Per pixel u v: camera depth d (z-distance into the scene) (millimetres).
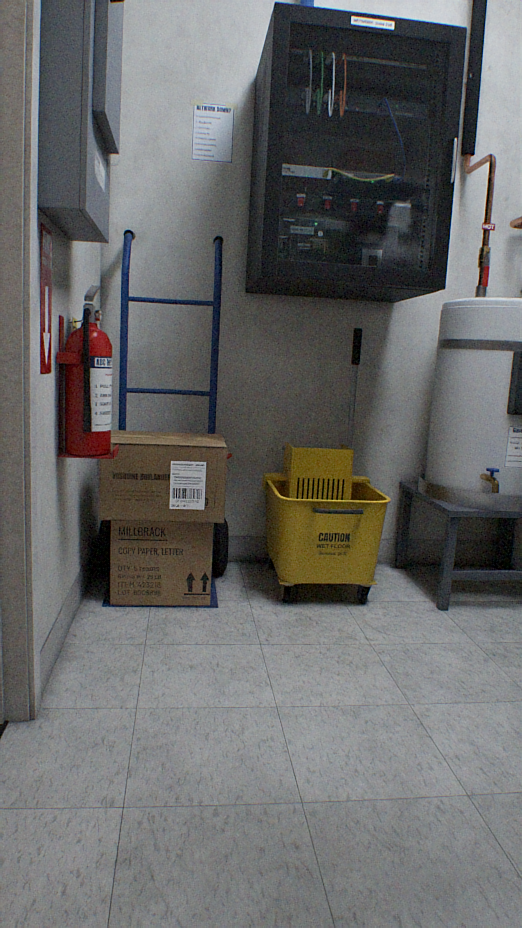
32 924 790
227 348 2180
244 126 2055
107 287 2100
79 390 1429
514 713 1367
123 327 1939
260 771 1133
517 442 1888
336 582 1905
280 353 2203
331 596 2024
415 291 1850
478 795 1091
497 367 1864
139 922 805
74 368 1423
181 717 1294
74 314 1626
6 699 1231
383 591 2092
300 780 1114
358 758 1186
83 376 1423
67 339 1444
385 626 1808
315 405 2250
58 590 1532
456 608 1971
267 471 2274
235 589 2042
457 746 1237
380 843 969
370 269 1740
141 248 2089
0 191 1066
